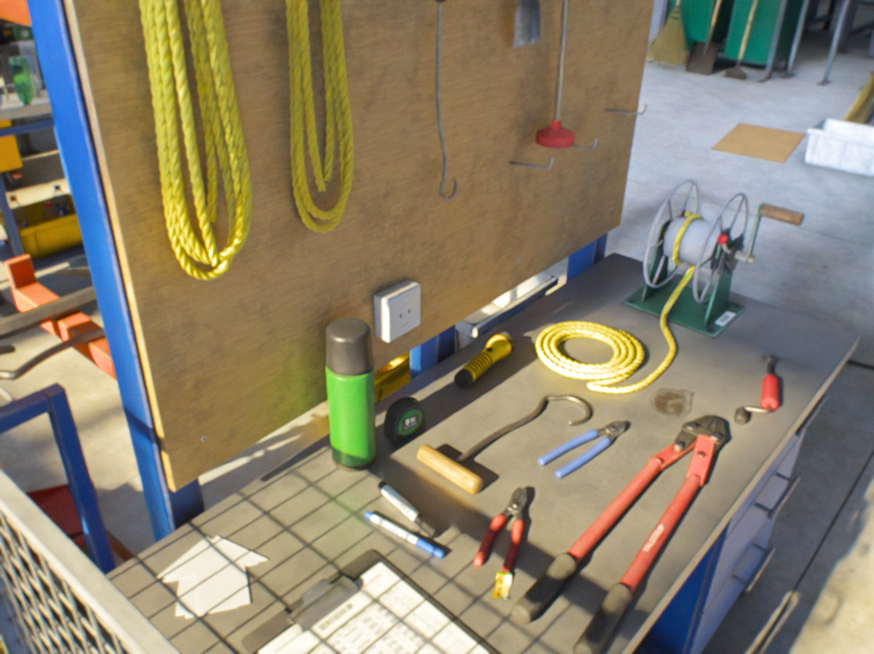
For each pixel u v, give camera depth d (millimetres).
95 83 836
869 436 2752
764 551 1860
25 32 4837
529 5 1283
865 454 2667
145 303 982
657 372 1549
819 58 8163
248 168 947
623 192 1945
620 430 1386
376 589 1085
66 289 3553
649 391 1511
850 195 4771
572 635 1032
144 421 1105
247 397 1181
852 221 4421
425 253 1399
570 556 1106
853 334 1712
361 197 1218
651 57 7679
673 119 6109
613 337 1643
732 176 5019
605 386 1523
